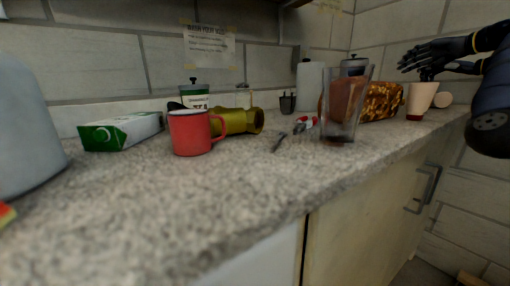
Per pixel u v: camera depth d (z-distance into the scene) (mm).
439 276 943
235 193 220
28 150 239
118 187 245
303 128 457
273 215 186
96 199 220
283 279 256
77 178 275
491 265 812
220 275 185
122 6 521
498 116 321
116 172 289
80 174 288
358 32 1065
